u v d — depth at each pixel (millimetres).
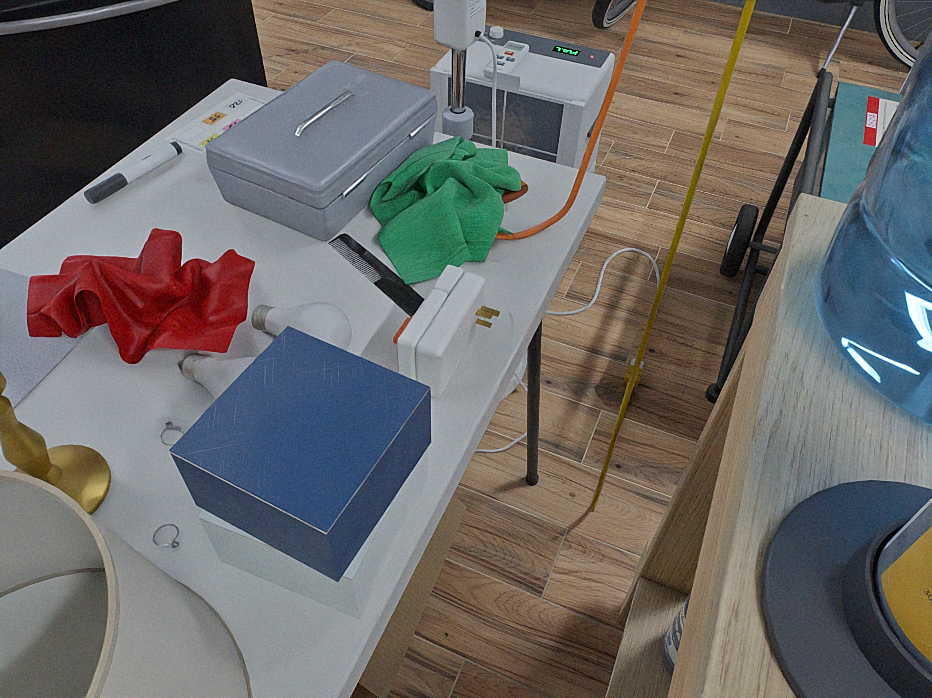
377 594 551
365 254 811
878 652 388
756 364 628
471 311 683
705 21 2954
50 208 1447
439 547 1287
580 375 1667
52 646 519
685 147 2321
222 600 545
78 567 549
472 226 799
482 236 799
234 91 1046
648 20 2947
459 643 1253
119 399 669
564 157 1578
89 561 539
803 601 421
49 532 484
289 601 546
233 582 554
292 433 478
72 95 1329
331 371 515
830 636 406
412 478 563
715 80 2624
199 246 816
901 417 528
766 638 417
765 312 685
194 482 485
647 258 1950
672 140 2347
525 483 1471
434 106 913
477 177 848
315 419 487
